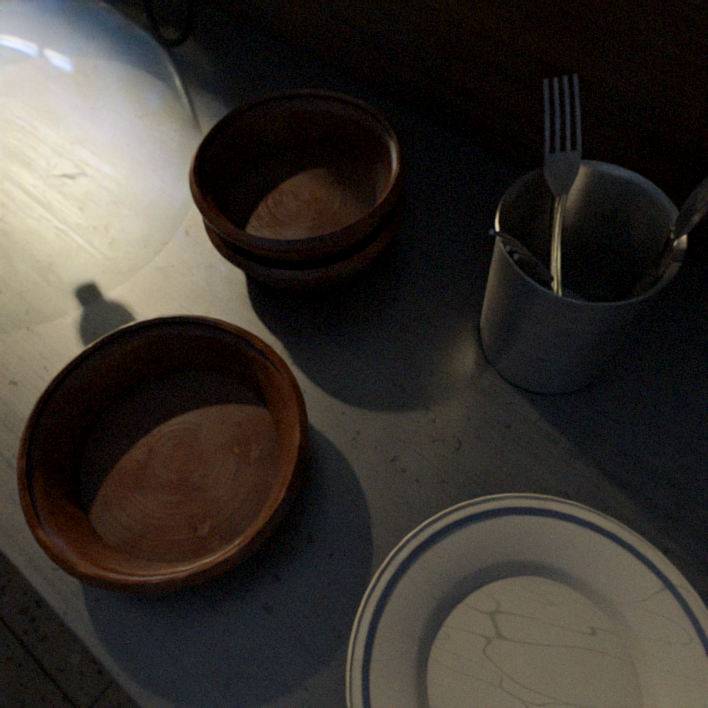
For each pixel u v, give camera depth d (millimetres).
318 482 333
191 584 278
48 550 287
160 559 313
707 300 372
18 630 1160
